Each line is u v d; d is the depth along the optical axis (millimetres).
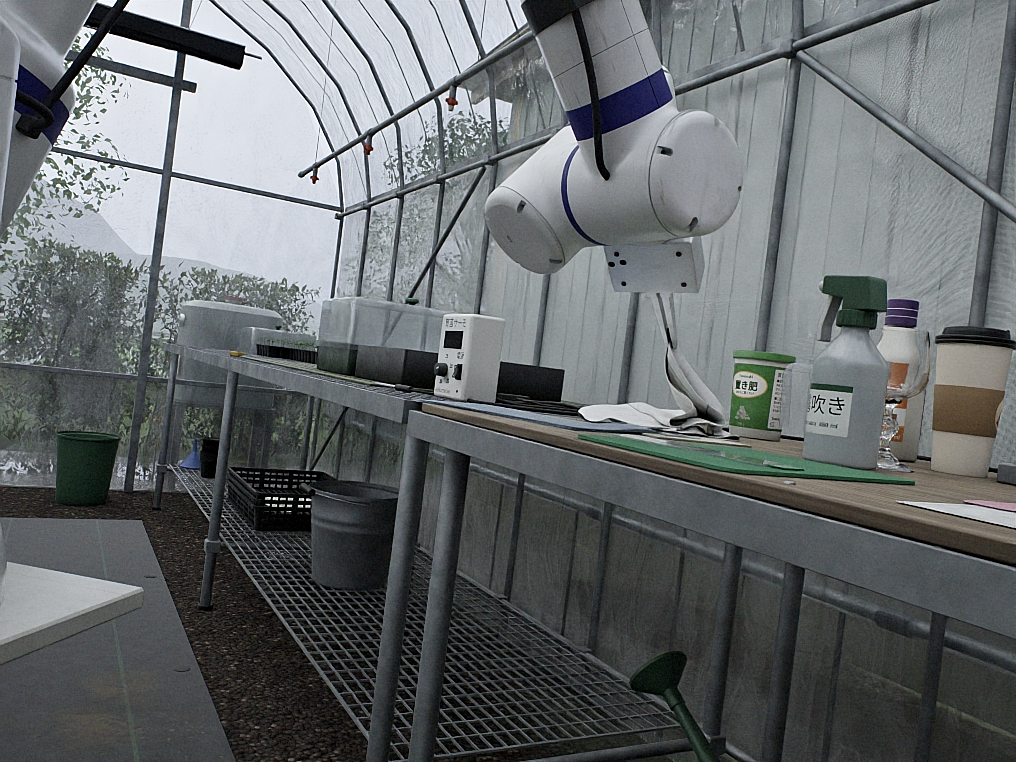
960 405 923
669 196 631
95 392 5156
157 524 3392
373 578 2077
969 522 460
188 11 3966
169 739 1609
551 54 648
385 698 1148
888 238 1514
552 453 754
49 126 513
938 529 436
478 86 5280
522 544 3895
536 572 3371
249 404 4363
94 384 5096
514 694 2057
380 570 2091
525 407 1212
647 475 632
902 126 1407
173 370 3656
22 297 4841
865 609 1442
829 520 483
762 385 1203
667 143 627
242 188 4145
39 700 1707
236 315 4302
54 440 4950
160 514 3583
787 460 754
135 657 1991
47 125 510
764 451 916
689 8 3748
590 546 3973
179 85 3967
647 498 629
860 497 526
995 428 923
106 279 5160
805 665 2581
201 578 2713
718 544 3232
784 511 512
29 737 1553
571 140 787
